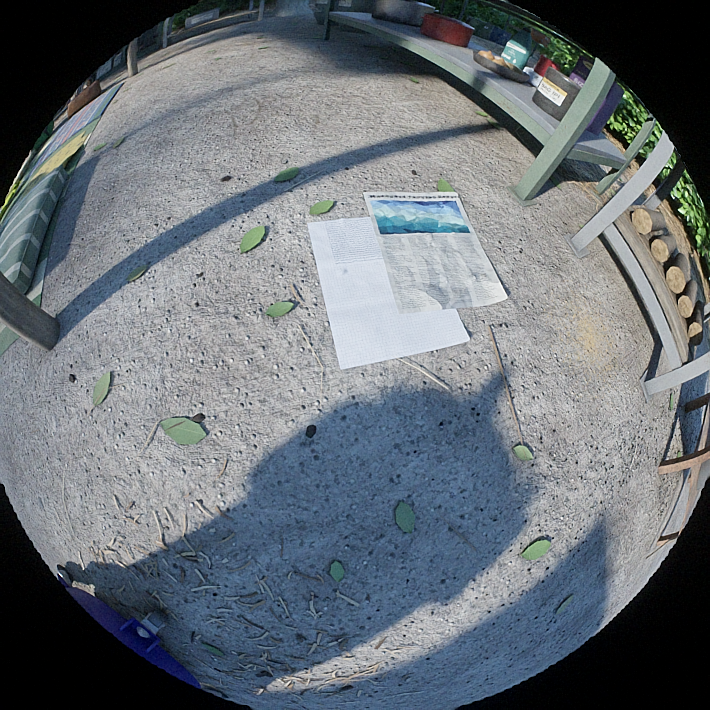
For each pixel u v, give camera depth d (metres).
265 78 0.733
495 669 0.250
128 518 0.304
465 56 0.564
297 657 0.262
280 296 0.449
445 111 0.747
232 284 0.446
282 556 0.325
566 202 0.669
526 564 0.347
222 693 0.163
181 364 0.394
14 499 0.205
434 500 0.375
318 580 0.317
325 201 0.520
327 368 0.420
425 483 0.382
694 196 0.661
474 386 0.439
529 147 0.756
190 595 0.279
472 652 0.278
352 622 0.298
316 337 0.434
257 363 0.410
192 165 0.534
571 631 0.272
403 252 0.503
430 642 0.289
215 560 0.309
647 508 0.392
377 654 0.277
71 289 0.403
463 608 0.316
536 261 0.555
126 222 0.465
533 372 0.464
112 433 0.341
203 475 0.348
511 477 0.397
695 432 0.492
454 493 0.381
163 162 0.534
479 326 0.478
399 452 0.393
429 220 0.542
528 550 0.353
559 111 0.438
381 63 0.876
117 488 0.316
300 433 0.385
